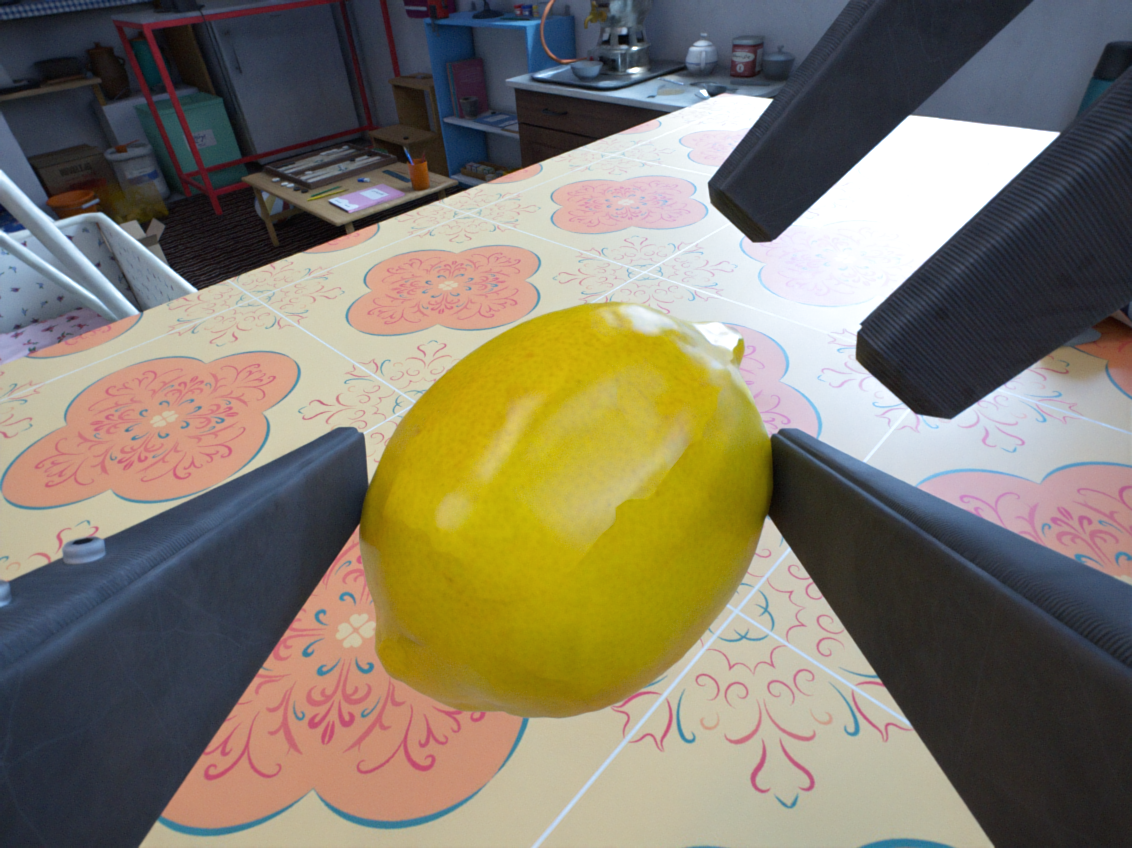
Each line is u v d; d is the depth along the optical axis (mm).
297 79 3698
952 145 738
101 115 3515
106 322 1417
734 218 99
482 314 498
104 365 475
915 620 57
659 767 228
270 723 250
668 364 83
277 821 222
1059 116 1662
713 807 216
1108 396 370
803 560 84
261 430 400
